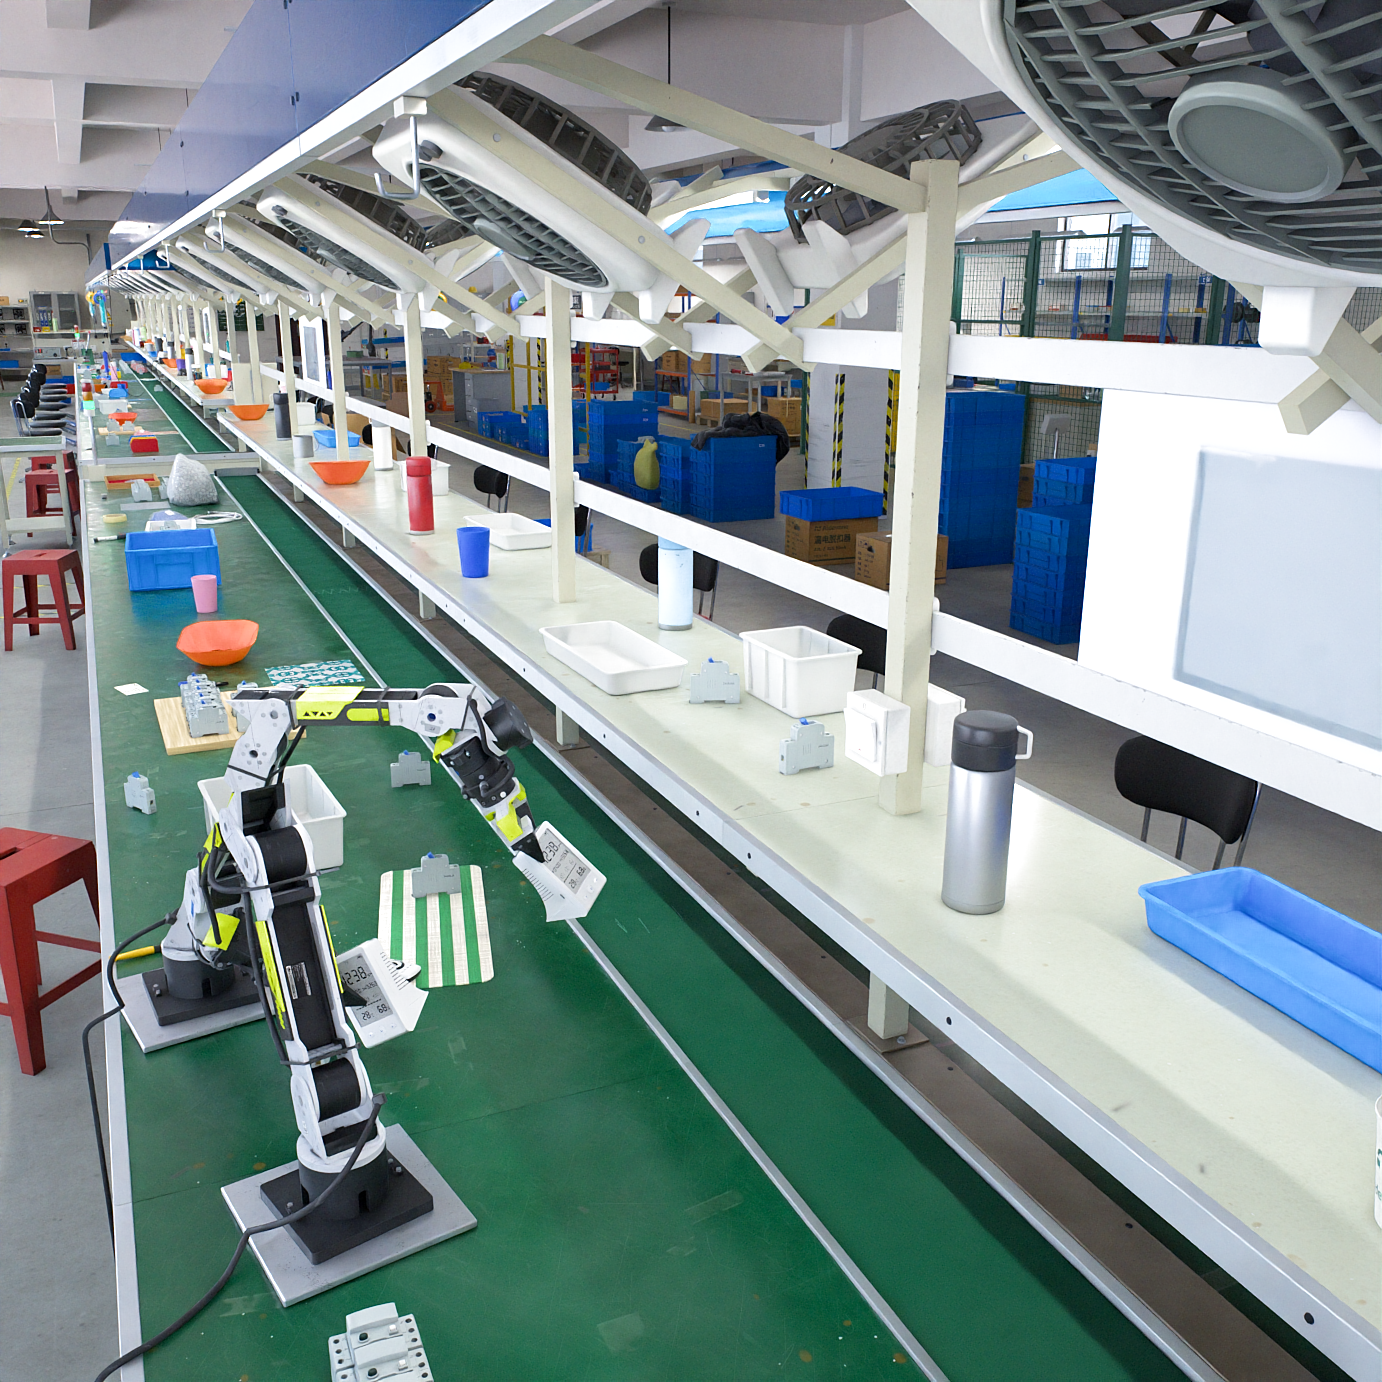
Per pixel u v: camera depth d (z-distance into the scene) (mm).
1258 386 1130
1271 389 1118
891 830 1632
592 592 2940
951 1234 1427
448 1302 1329
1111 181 816
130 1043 1788
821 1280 1360
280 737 1750
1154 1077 1116
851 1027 1809
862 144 2040
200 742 2937
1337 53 652
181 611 4232
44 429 12532
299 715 1740
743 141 1365
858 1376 1239
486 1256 1393
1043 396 11179
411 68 841
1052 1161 1529
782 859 1543
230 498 6590
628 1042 1793
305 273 4016
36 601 6907
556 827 2518
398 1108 1646
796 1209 1462
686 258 1728
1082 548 6698
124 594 4471
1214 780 2839
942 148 2141
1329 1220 944
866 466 10462
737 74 9293
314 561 5033
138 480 6719
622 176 1830
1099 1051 1155
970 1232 1430
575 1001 1897
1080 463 7620
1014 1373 1243
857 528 8823
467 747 1756
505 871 2325
